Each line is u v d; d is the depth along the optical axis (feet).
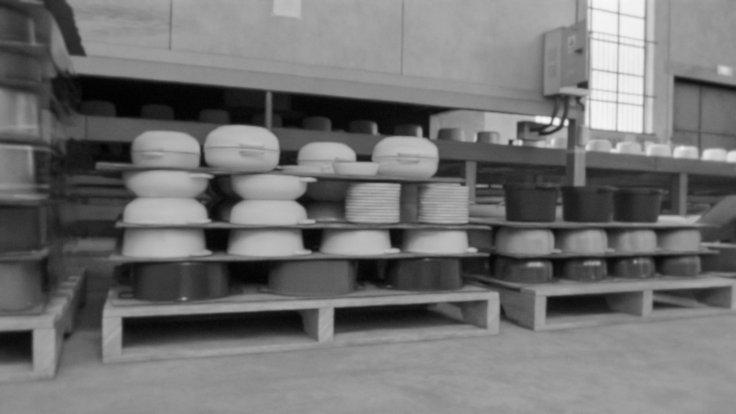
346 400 4.187
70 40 6.773
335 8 10.853
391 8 11.282
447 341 6.066
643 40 30.095
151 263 5.284
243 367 4.952
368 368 5.015
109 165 5.004
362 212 6.084
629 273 7.747
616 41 30.173
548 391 4.475
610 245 7.906
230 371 4.826
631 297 7.438
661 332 6.673
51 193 6.156
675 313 7.540
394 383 4.610
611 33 30.035
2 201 4.499
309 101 17.857
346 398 4.230
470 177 13.468
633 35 30.614
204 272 5.403
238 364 5.039
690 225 7.922
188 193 5.413
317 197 6.874
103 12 9.363
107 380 4.486
